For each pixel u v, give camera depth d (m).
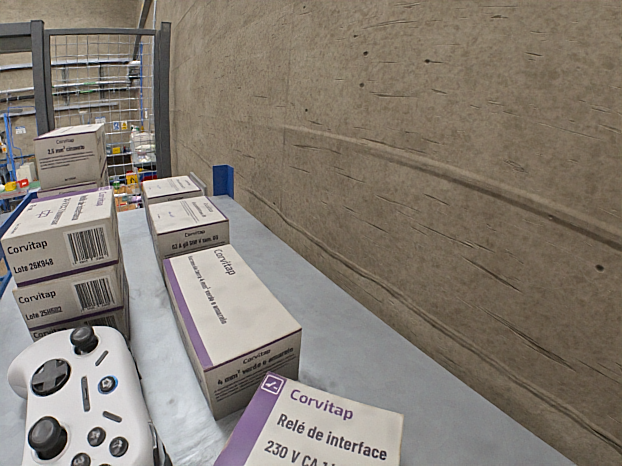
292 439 0.124
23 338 0.167
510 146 0.200
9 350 0.151
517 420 0.215
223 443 0.146
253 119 0.564
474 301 0.249
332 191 0.399
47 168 0.210
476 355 0.252
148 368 0.183
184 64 1.032
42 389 0.100
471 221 0.242
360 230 0.367
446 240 0.268
